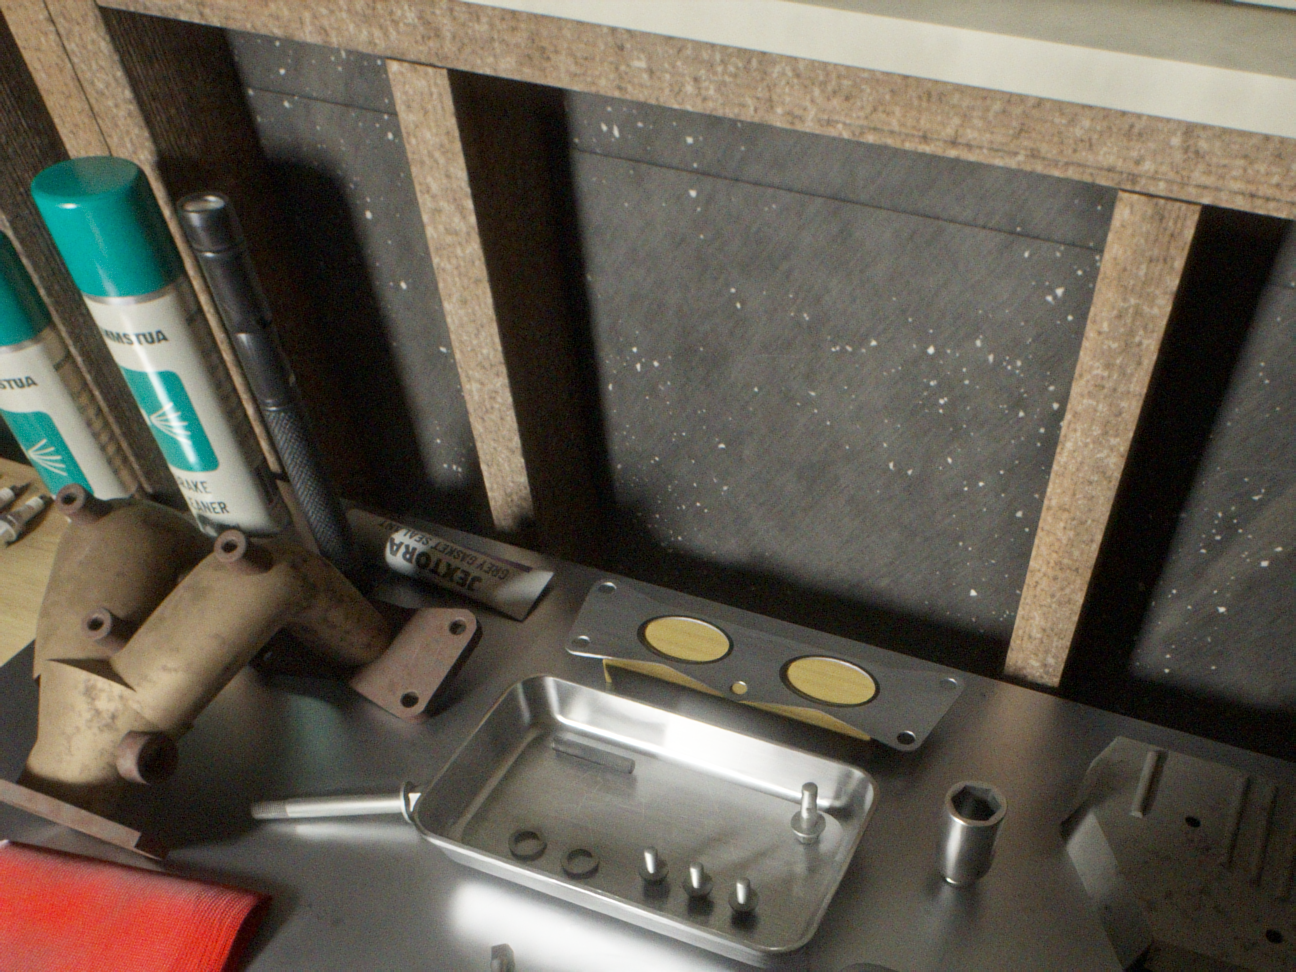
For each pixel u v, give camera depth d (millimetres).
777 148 617
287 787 660
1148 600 750
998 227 606
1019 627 705
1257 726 799
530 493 777
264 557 597
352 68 673
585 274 720
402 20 556
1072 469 608
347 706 700
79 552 610
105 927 586
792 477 782
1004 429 694
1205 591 728
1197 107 438
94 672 583
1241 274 578
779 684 687
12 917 591
